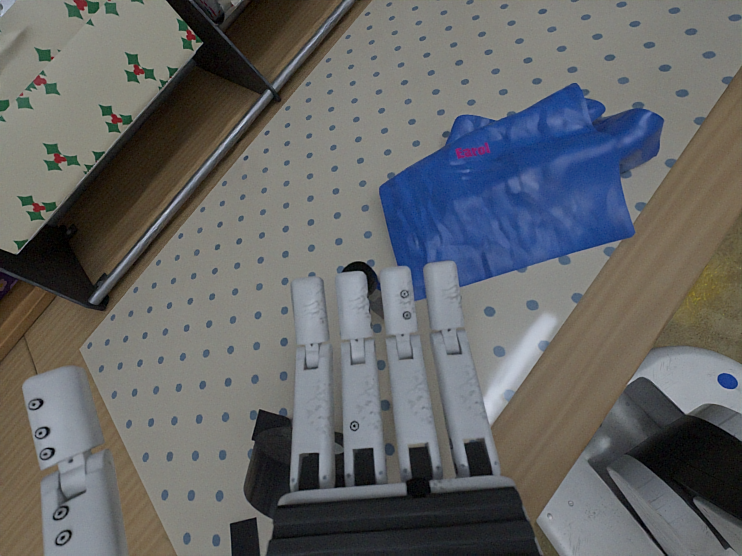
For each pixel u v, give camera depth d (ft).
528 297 0.701
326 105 1.143
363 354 0.401
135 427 0.936
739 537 1.055
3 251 1.047
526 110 0.756
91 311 1.206
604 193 0.666
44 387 0.297
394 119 1.012
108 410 0.993
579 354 0.642
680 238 0.652
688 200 0.671
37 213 0.940
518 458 0.617
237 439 0.815
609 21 0.873
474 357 0.696
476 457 0.330
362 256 0.878
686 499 1.269
